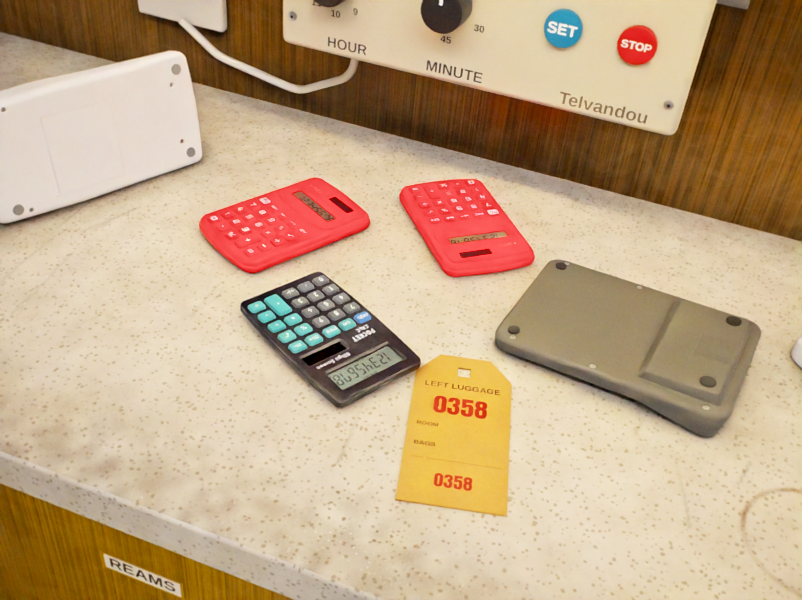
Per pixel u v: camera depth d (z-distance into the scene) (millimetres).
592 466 515
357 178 736
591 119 724
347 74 745
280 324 571
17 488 500
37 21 868
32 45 874
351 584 441
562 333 581
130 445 497
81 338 560
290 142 772
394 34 649
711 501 502
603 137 729
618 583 455
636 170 735
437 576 449
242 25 789
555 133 742
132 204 679
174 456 494
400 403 540
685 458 526
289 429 516
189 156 717
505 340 575
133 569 519
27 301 583
